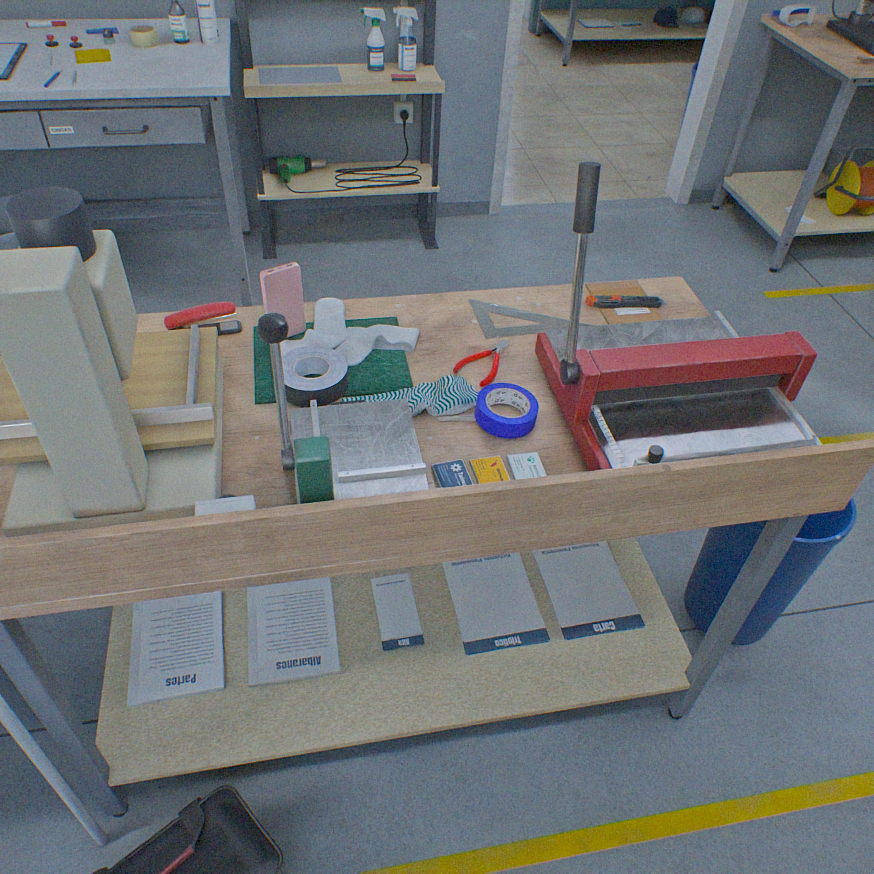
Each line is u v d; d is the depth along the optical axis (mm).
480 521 1136
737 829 1734
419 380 1462
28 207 939
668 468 1141
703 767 1832
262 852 1448
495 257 3473
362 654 1808
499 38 3197
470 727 1877
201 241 3455
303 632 1830
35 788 1727
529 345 1558
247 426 1349
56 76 2412
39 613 1089
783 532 1381
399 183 3293
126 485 1067
